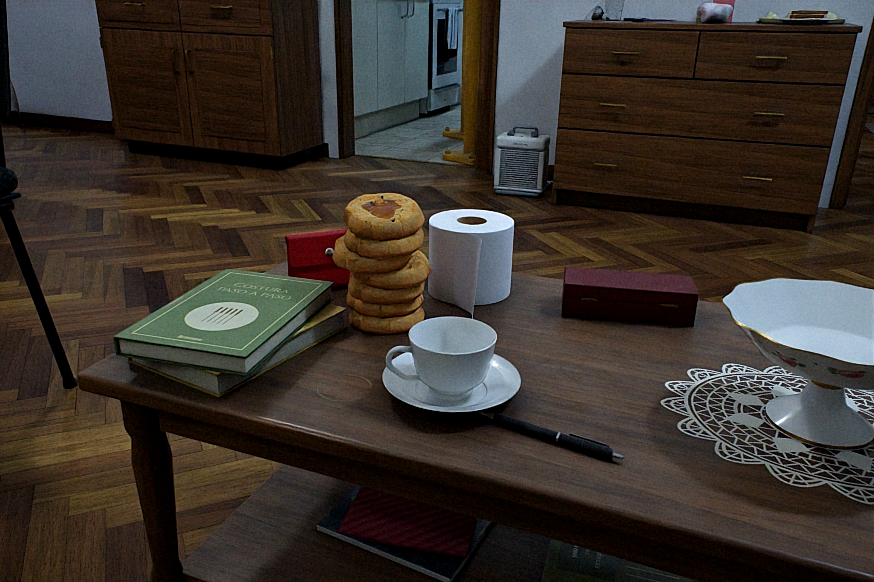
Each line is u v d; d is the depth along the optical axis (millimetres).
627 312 926
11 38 4505
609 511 587
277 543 955
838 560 539
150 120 3753
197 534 1168
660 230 2766
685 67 2706
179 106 3660
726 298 712
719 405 739
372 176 3530
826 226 2845
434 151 4138
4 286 2132
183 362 744
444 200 3130
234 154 3691
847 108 2961
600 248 2552
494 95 3470
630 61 2770
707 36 2647
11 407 1517
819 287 755
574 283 928
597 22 2779
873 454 666
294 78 3558
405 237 840
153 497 845
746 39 2604
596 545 645
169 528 871
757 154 2711
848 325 731
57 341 1547
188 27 3489
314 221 2803
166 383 762
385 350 841
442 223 968
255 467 1334
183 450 1381
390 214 841
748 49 2612
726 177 2777
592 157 2941
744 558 554
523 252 2499
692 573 618
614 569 892
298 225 2750
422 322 754
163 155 3865
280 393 746
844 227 2836
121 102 3785
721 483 620
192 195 3132
